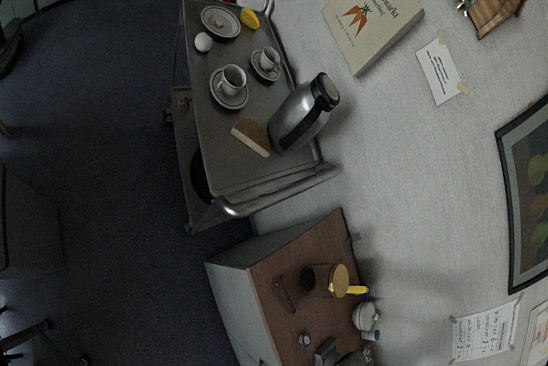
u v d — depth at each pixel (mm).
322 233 604
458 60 284
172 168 1158
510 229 184
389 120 509
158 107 1188
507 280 175
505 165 200
